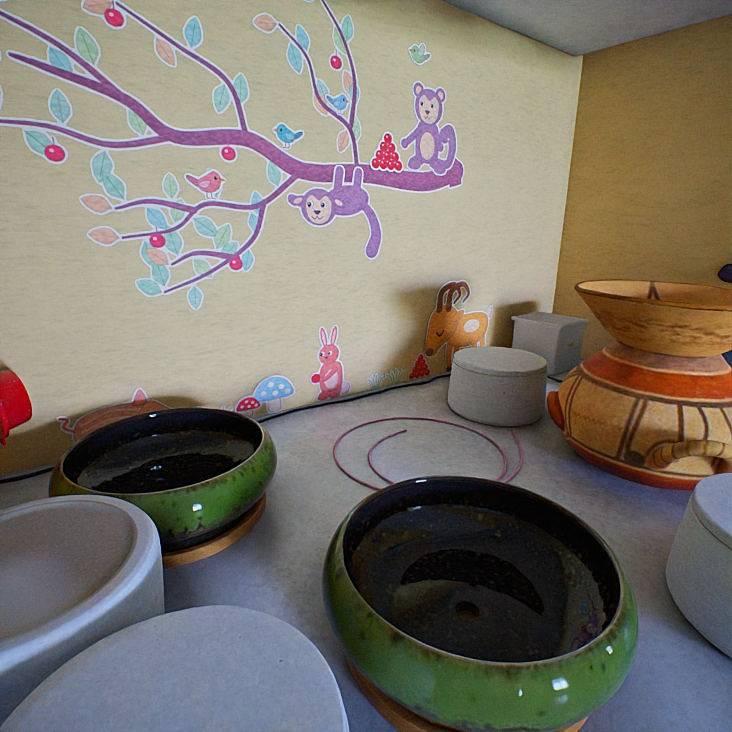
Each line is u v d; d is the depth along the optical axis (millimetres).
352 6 555
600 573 291
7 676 185
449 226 737
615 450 439
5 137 398
